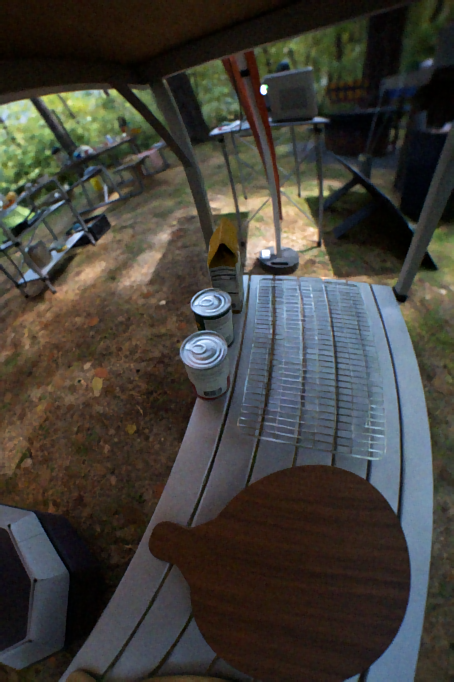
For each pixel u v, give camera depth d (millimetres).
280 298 445
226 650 148
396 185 687
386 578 103
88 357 1107
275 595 171
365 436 229
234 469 317
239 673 125
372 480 191
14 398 1197
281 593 169
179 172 2578
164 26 98
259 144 527
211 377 339
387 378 242
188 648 177
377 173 881
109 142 2283
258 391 366
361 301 317
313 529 198
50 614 338
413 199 492
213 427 372
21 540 457
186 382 796
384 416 212
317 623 119
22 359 1384
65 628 329
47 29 68
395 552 113
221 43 130
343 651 81
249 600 183
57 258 1716
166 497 340
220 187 1694
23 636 289
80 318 1338
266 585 186
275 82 354
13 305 2027
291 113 422
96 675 180
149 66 198
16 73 96
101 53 133
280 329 389
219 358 323
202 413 396
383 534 136
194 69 2835
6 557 431
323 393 302
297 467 256
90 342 1166
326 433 269
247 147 2463
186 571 245
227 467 324
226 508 275
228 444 343
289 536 210
